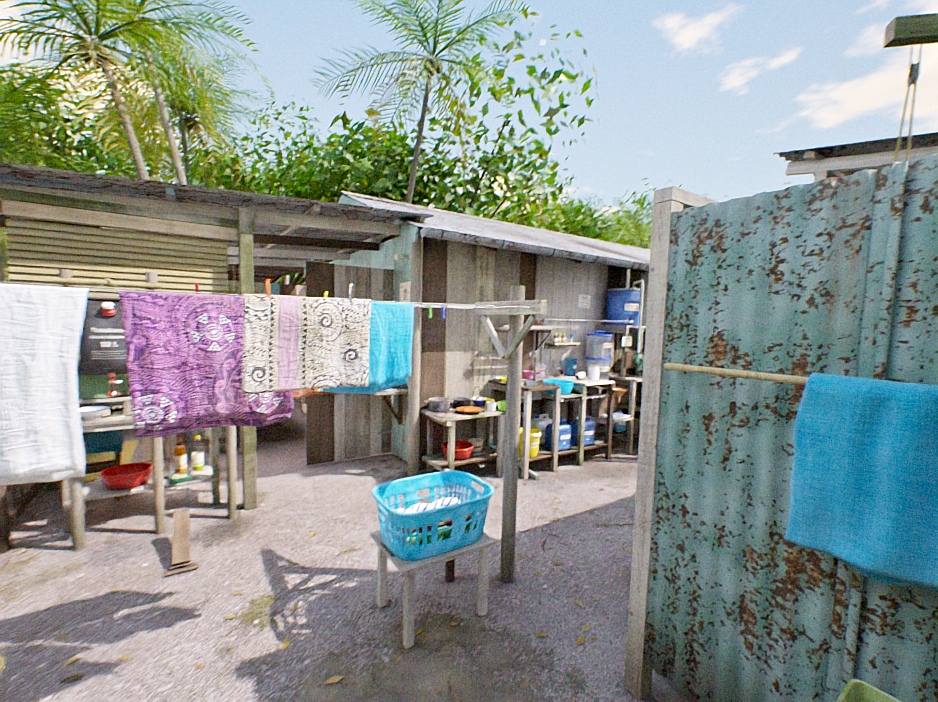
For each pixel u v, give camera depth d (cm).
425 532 199.0
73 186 285.8
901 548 100.0
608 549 292.3
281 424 606.8
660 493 166.6
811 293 123.7
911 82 148.4
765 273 134.1
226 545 284.0
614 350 582.0
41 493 356.6
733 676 144.9
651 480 168.0
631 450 511.6
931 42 146.5
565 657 196.5
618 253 598.1
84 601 225.4
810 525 115.6
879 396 103.2
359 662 190.4
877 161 201.5
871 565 104.2
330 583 246.4
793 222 127.0
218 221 318.1
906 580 100.3
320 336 155.8
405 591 197.9
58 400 138.2
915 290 105.9
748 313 138.1
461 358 446.5
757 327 136.0
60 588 235.1
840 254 119.0
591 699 174.8
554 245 487.9
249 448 333.6
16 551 270.2
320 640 202.7
